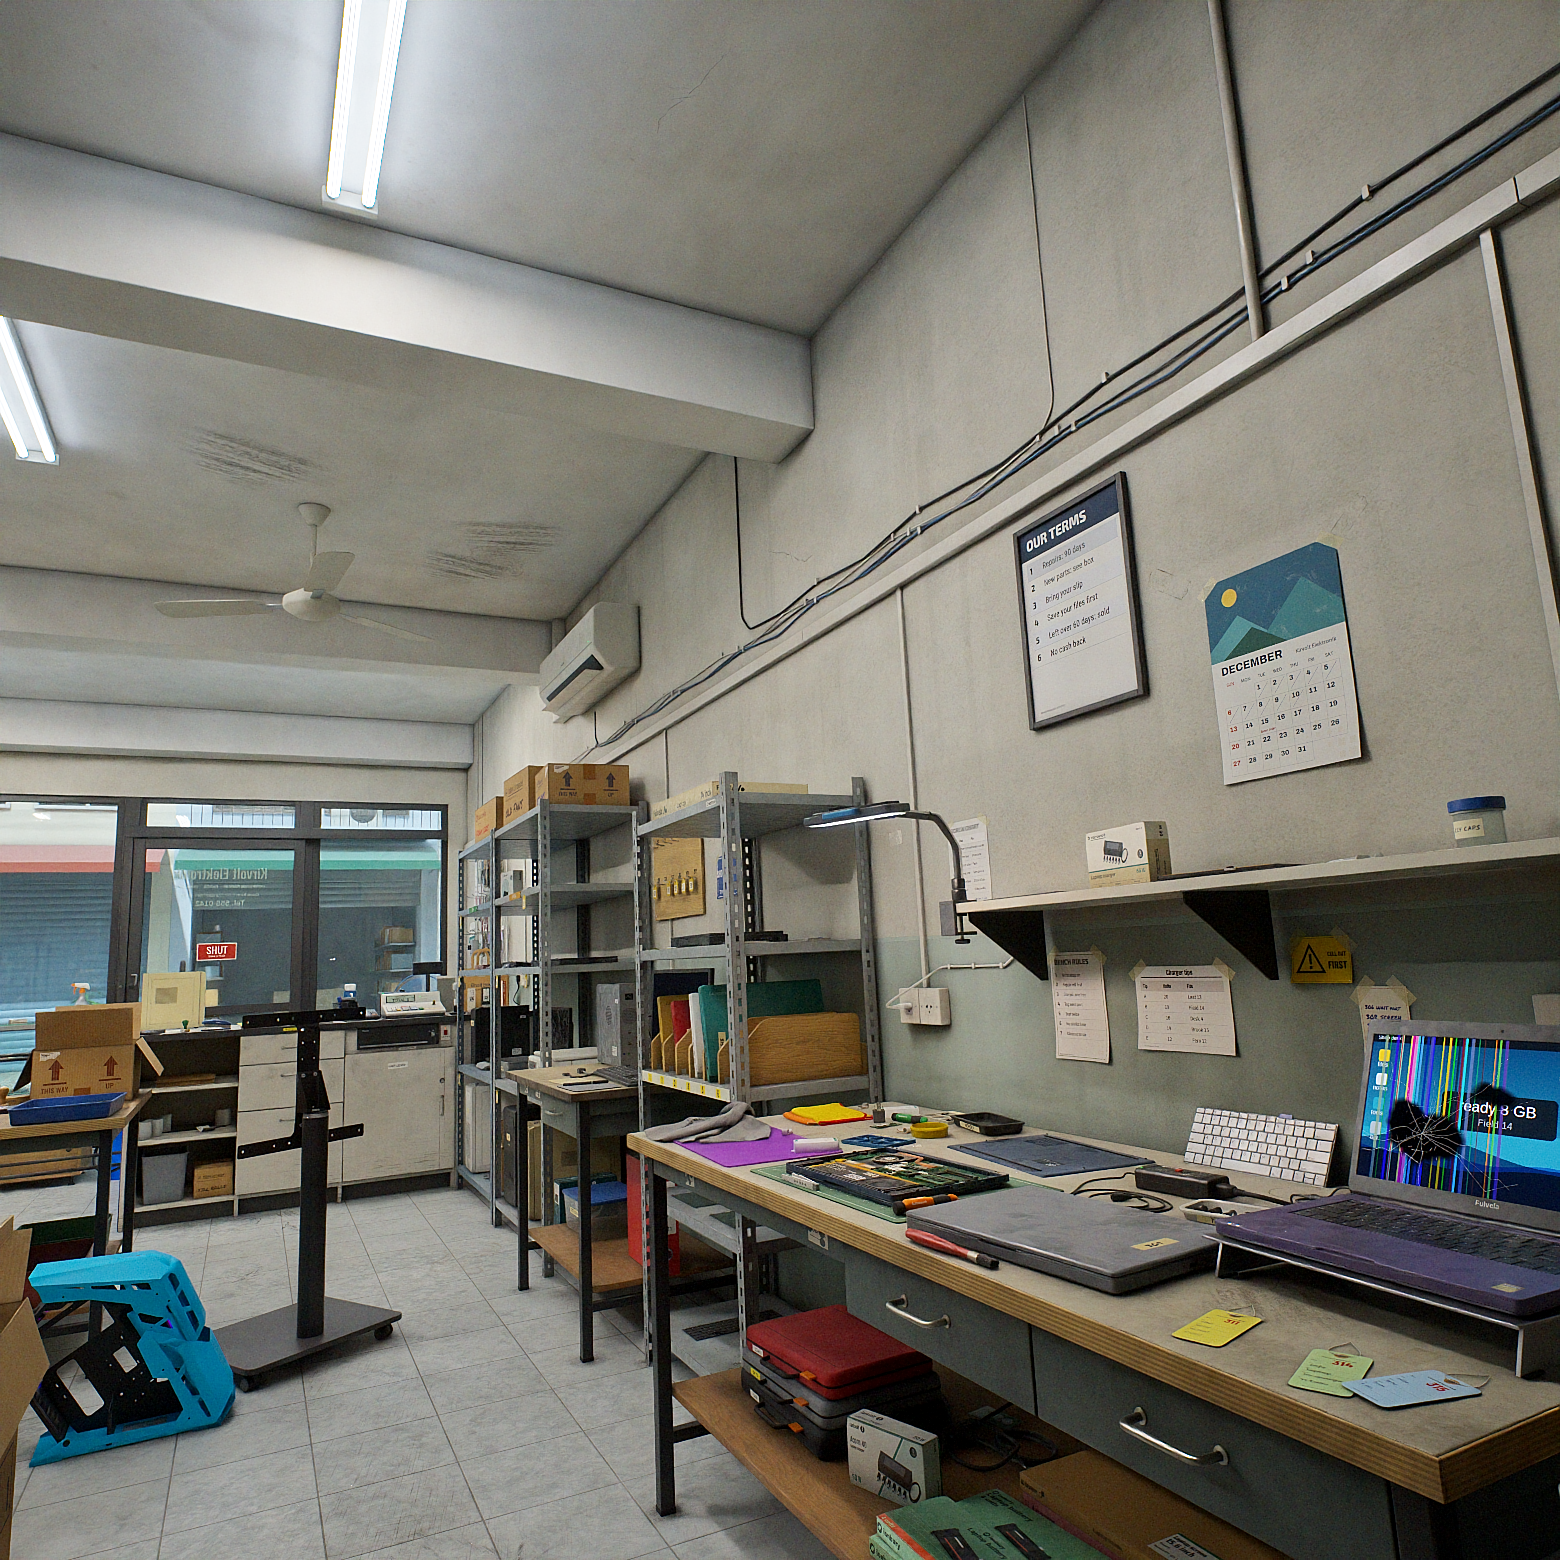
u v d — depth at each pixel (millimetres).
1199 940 1806
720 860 3667
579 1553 2033
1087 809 2059
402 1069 5522
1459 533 1435
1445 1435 769
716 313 3047
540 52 2152
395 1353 3154
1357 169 1588
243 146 2358
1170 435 1900
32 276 2312
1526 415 1360
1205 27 1859
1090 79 2119
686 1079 2791
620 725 4736
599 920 4927
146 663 6096
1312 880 1430
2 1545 1958
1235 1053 1726
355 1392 2872
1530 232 1366
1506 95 1398
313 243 2552
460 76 2200
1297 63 1688
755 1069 2582
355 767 7790
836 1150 1977
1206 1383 913
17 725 6668
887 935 2692
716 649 3765
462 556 4742
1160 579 1911
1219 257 1815
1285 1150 1609
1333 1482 842
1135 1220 1304
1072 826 2096
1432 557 1467
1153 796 1909
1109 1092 1983
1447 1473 737
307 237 2548
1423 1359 906
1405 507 1504
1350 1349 935
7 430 3502
